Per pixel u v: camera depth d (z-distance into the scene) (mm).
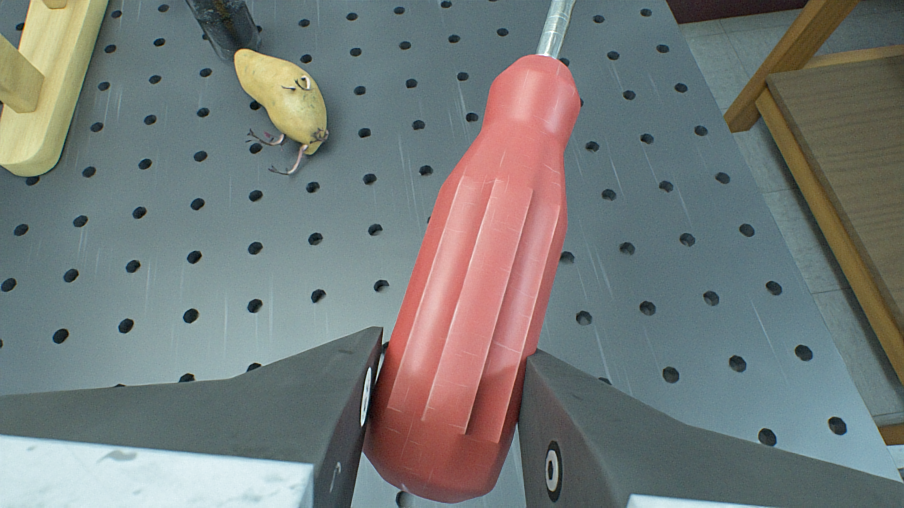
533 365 88
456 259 95
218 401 57
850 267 1071
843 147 1100
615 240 393
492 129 107
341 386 66
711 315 365
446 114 450
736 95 1472
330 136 444
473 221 96
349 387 66
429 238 100
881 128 1118
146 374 359
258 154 438
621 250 402
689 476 52
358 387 72
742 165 418
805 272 1235
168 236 406
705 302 370
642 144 430
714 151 425
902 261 985
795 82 1180
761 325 361
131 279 391
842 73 1187
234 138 446
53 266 398
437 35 491
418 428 85
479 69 471
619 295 374
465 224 97
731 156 422
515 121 105
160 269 394
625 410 69
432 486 84
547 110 106
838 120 1131
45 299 386
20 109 430
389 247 396
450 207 99
